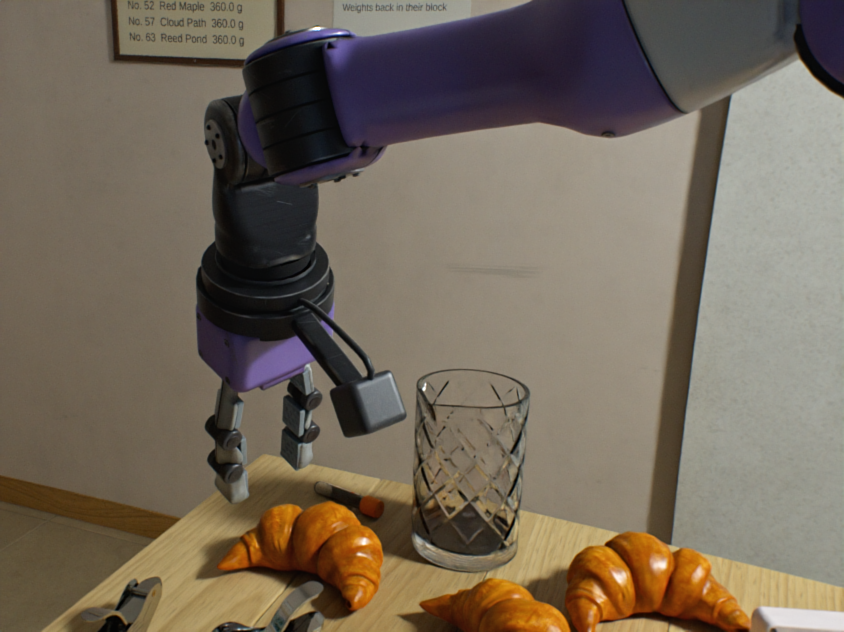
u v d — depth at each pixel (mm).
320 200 2045
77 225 2342
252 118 368
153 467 2424
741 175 1643
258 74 343
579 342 1878
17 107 2331
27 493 2622
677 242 1758
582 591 691
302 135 340
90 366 2433
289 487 901
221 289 426
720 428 1757
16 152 2366
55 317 2443
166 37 2104
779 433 1718
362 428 391
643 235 1779
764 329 1686
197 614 698
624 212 1784
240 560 741
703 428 1769
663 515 1891
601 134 298
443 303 1980
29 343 2501
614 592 689
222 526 825
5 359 2550
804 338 1664
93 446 2493
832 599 754
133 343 2357
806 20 250
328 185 2028
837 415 1673
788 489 1735
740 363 1715
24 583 2271
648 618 712
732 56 262
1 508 2632
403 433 2094
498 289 1922
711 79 268
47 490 2588
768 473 1742
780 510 1749
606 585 691
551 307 1884
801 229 1626
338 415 407
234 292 423
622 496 1917
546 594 736
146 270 2287
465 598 673
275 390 2212
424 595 728
